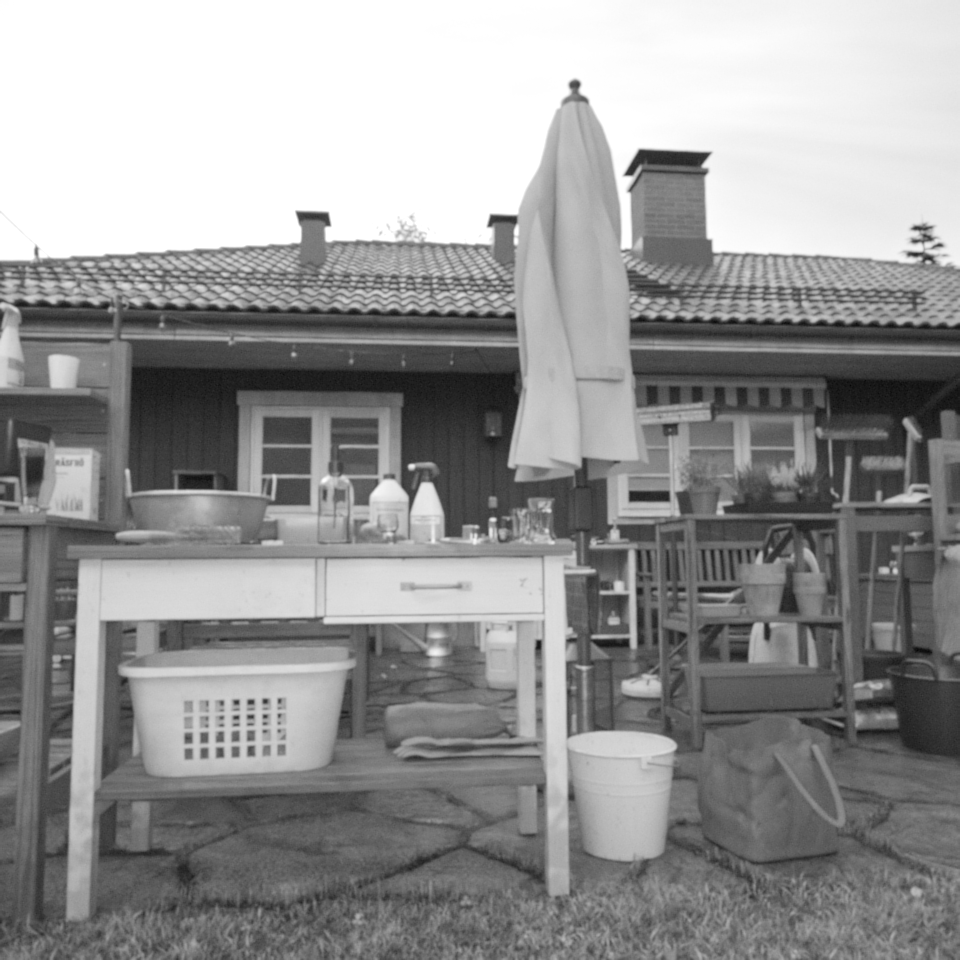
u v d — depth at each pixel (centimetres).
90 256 816.8
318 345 630.0
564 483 724.7
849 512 380.8
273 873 193.5
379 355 662.1
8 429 181.7
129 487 192.2
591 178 279.8
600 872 192.9
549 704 182.5
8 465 182.1
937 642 362.8
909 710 311.5
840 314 689.8
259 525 204.9
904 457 762.2
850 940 157.3
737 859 195.3
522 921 164.0
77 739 171.2
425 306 650.0
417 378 719.0
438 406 718.8
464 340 629.4
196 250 912.9
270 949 154.3
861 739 330.2
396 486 222.0
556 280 280.5
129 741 335.2
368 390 713.4
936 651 422.7
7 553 173.0
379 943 155.9
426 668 555.6
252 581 178.2
